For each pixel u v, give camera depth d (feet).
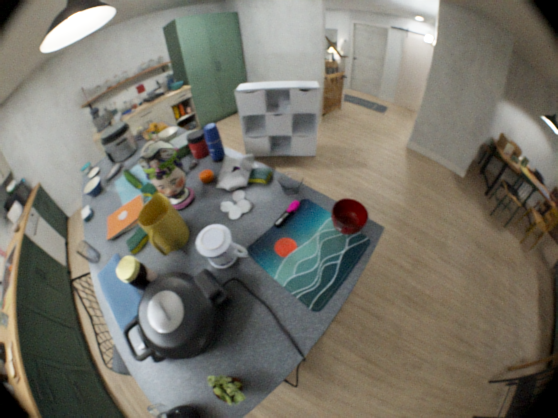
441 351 2.538
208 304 1.176
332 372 2.897
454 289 3.543
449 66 4.203
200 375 1.026
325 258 1.703
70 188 6.098
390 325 3.403
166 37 6.319
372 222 1.927
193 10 6.347
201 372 1.045
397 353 2.892
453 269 3.947
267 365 1.110
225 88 9.792
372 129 9.441
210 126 2.414
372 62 11.943
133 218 2.062
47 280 2.594
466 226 4.825
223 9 7.384
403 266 4.362
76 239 5.447
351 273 1.581
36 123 3.055
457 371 1.933
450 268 3.995
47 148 4.149
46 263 2.962
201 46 7.074
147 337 0.924
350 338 3.380
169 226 1.597
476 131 4.900
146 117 7.050
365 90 14.233
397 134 9.137
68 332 2.218
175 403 0.803
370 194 6.199
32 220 2.882
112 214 2.142
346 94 13.855
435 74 4.945
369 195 6.171
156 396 0.810
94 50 3.903
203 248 1.444
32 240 2.599
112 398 1.777
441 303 3.409
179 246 1.810
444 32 3.282
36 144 3.463
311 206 2.128
